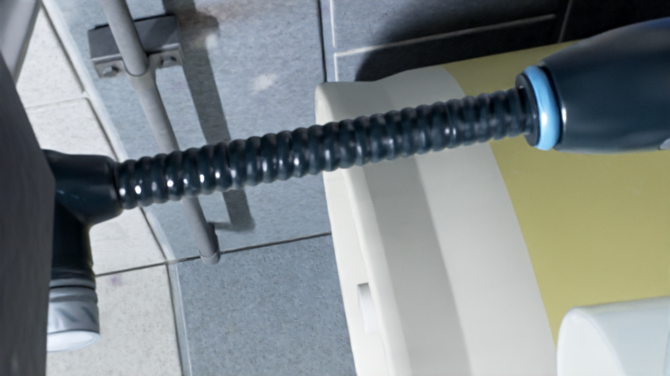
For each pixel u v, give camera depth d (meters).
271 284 1.342
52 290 0.202
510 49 1.042
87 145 1.064
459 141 0.216
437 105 0.216
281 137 0.214
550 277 0.659
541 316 0.648
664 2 1.015
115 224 1.235
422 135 0.214
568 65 0.213
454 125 0.214
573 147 0.216
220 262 1.356
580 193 0.689
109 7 0.789
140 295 1.344
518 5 0.976
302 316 1.325
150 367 1.308
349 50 1.001
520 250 0.668
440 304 0.658
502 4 0.970
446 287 0.664
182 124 1.061
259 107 1.057
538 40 1.036
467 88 0.789
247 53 0.969
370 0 0.929
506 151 0.718
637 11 1.021
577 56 0.213
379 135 0.214
